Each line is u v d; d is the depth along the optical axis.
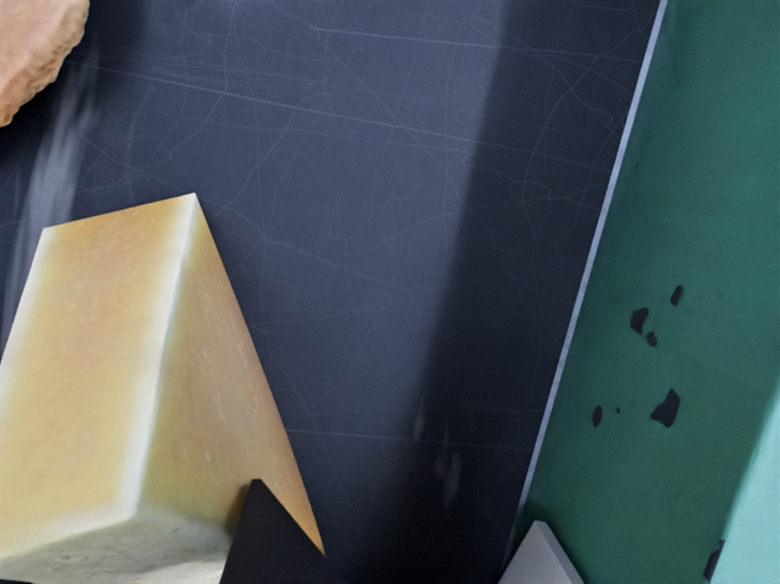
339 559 0.175
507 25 0.150
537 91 0.153
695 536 0.109
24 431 0.084
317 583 0.072
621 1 0.151
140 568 0.095
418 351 0.165
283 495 0.139
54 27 0.121
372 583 0.178
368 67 0.149
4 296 0.153
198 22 0.144
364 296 0.160
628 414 0.137
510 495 0.176
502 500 0.176
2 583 0.096
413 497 0.173
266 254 0.156
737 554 0.102
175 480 0.082
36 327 0.107
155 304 0.105
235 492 0.106
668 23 0.154
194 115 0.148
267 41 0.146
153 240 0.129
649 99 0.156
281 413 0.165
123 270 0.119
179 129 0.148
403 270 0.160
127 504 0.069
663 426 0.124
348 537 0.174
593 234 0.162
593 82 0.154
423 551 0.177
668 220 0.137
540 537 0.158
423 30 0.148
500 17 0.149
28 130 0.146
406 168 0.155
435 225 0.158
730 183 0.118
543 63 0.152
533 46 0.151
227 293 0.149
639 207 0.150
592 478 0.147
